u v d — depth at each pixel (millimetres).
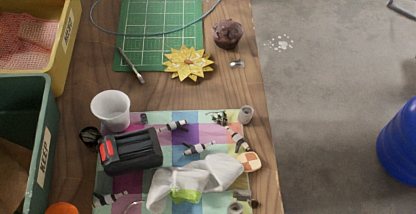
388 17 2343
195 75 1001
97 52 1047
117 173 832
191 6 1144
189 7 1142
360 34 2259
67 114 940
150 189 816
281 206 829
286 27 2273
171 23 1105
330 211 1687
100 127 923
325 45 2205
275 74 2084
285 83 2054
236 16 1131
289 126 1913
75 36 1063
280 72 2093
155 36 1077
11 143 886
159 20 1111
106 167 798
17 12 1116
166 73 1014
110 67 1020
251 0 2390
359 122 1935
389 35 2262
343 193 1732
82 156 881
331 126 1919
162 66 1021
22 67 984
